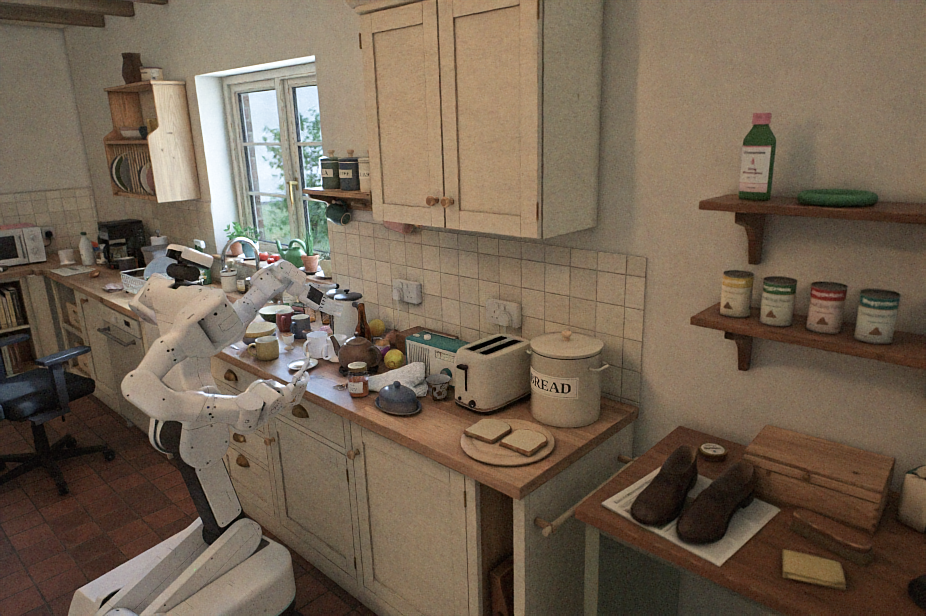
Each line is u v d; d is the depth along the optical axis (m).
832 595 1.207
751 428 1.777
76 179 5.087
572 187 1.839
